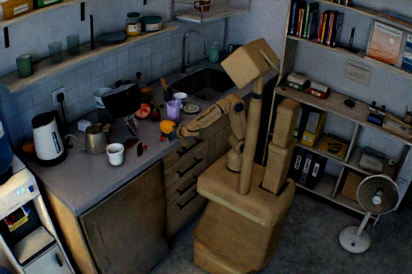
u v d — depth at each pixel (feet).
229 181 5.319
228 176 5.426
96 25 5.555
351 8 6.086
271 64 3.917
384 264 6.661
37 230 4.840
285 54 7.635
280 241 7.458
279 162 4.840
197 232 6.510
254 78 3.828
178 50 7.798
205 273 6.627
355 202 8.144
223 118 6.963
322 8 7.217
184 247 7.209
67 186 4.431
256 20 8.479
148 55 7.012
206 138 6.669
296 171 8.623
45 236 4.802
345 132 8.312
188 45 8.041
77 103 5.860
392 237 7.399
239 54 3.787
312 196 8.733
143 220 5.571
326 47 6.864
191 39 8.045
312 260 6.949
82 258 5.096
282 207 4.997
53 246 4.787
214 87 8.456
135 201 5.180
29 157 4.894
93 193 4.372
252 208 4.998
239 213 5.230
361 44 7.034
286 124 4.533
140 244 5.764
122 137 5.556
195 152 6.506
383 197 6.477
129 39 5.647
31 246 4.560
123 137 5.557
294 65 8.393
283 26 8.108
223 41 9.291
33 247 4.465
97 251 4.752
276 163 4.881
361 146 8.175
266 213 4.882
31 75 4.285
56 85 5.289
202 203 7.656
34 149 4.941
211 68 8.288
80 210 4.159
